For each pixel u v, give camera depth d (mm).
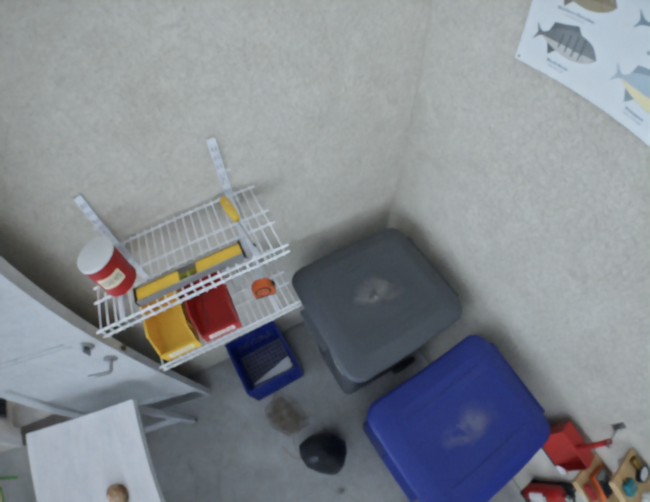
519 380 907
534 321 897
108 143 563
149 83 528
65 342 683
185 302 891
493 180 850
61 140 481
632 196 471
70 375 856
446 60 787
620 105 414
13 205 482
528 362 983
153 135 622
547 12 448
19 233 534
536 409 802
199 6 463
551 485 942
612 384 636
